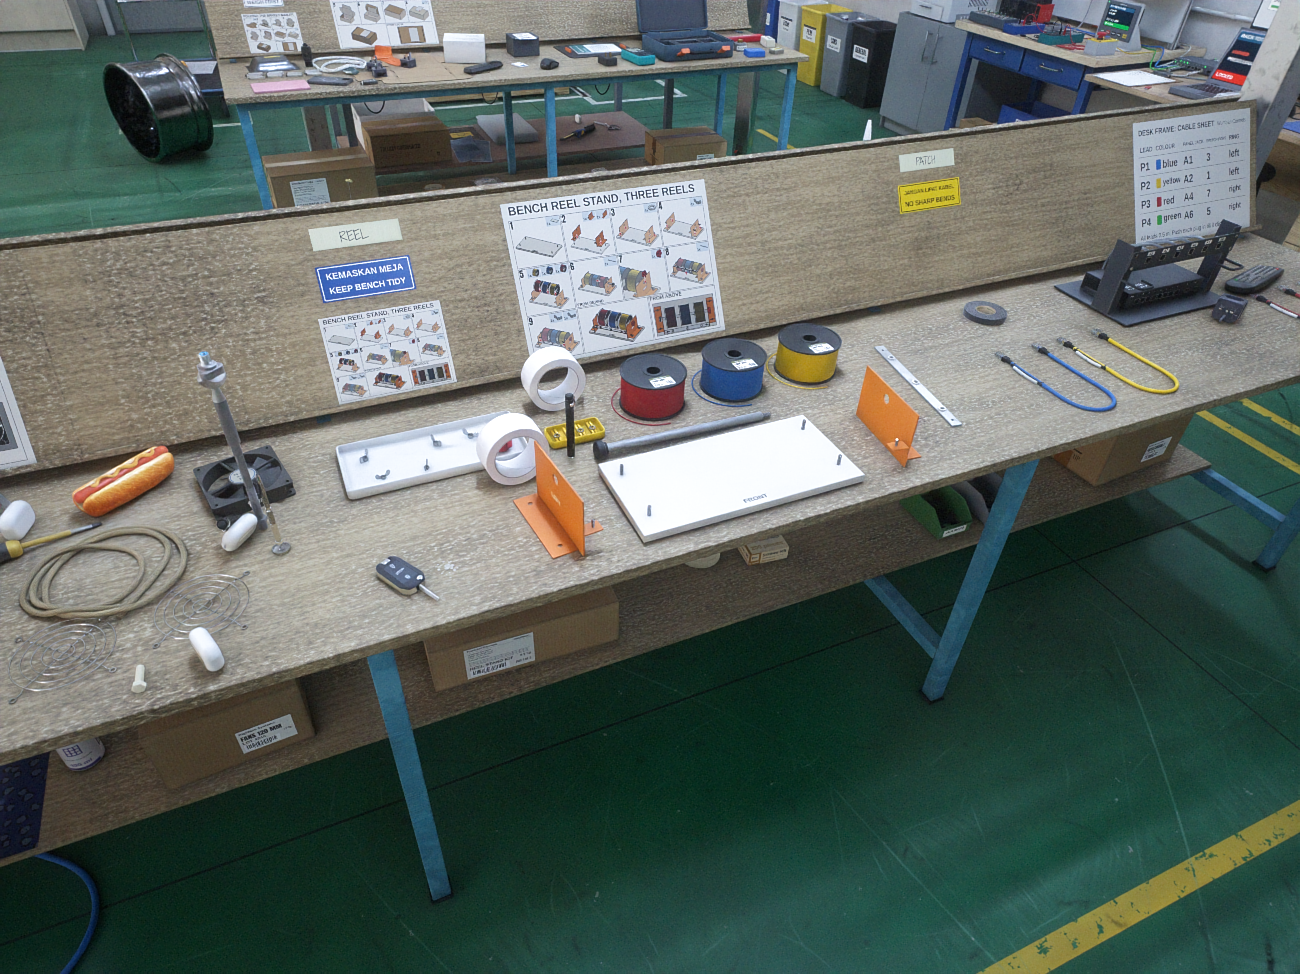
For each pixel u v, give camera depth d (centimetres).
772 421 151.8
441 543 124.1
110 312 132.7
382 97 327.0
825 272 179.9
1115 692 205.7
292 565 119.7
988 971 154.9
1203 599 231.6
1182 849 174.7
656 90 639.6
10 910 158.6
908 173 183.9
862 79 606.6
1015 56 443.0
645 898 163.3
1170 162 212.1
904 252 186.6
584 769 184.7
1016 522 227.8
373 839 171.0
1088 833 176.7
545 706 197.4
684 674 205.9
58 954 152.9
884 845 173.2
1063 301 193.7
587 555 123.0
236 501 126.4
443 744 188.6
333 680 180.2
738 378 153.4
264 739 162.8
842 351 172.7
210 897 161.3
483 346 155.1
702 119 582.6
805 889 165.6
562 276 158.6
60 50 674.2
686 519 127.2
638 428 148.9
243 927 157.2
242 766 163.7
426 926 158.1
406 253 147.7
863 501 134.8
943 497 230.6
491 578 118.8
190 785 160.3
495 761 185.7
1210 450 287.4
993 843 174.3
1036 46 423.9
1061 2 461.4
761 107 610.8
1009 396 160.8
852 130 572.0
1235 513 261.2
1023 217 197.6
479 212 151.3
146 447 135.9
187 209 427.6
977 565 174.1
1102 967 156.2
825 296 180.8
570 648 186.5
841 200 178.7
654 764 186.2
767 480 135.3
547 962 153.8
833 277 180.8
